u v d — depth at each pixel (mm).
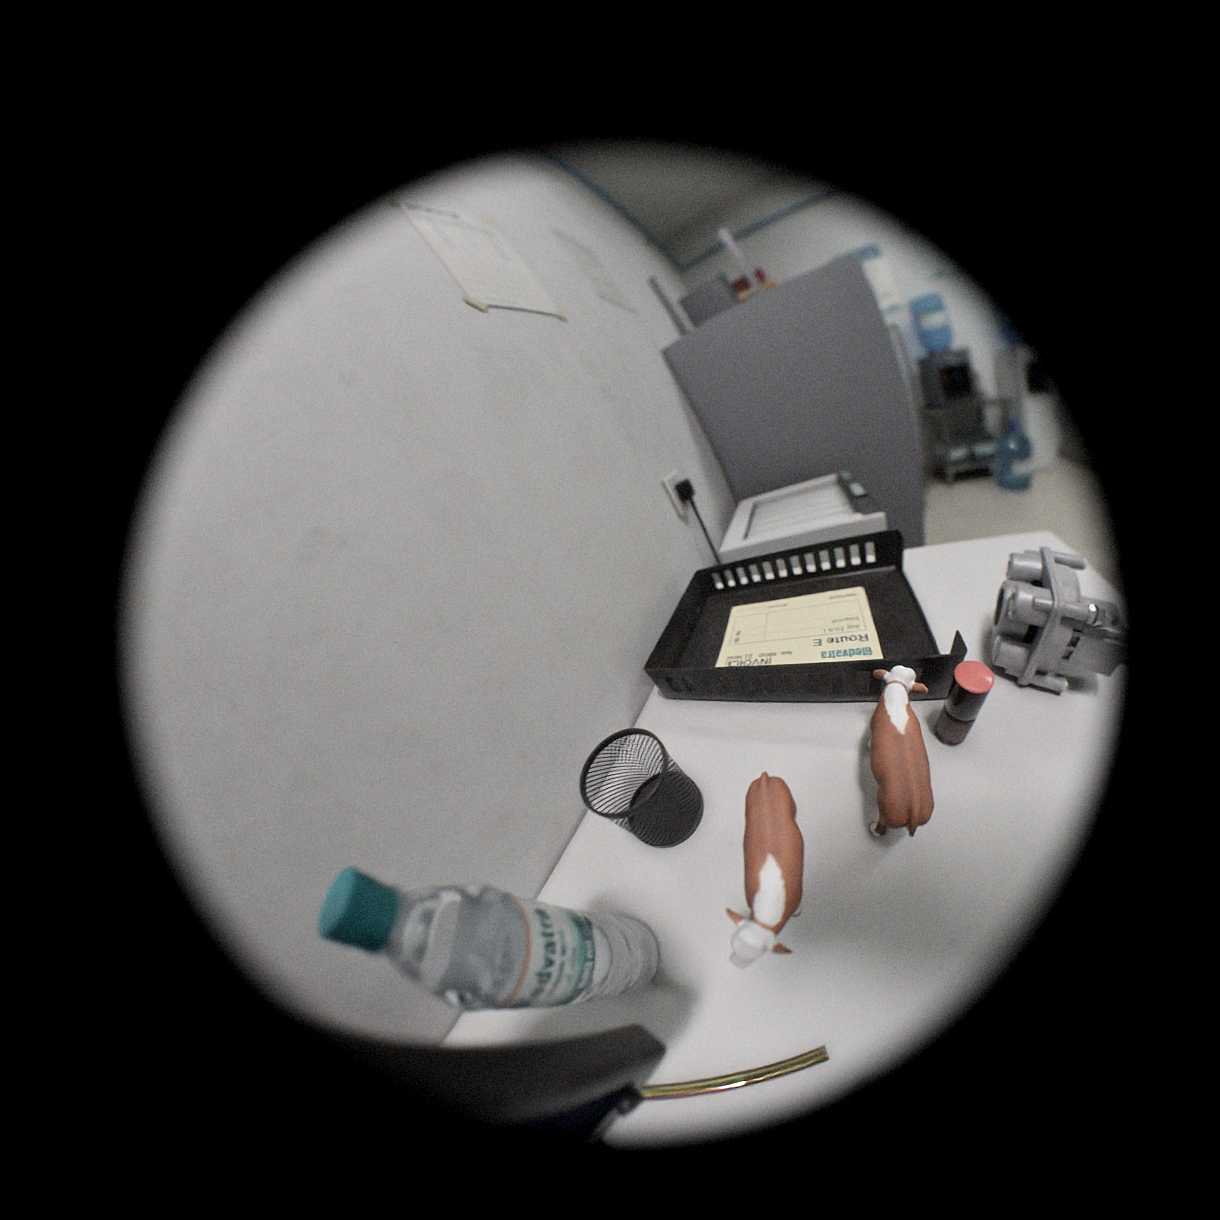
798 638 332
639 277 650
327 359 115
